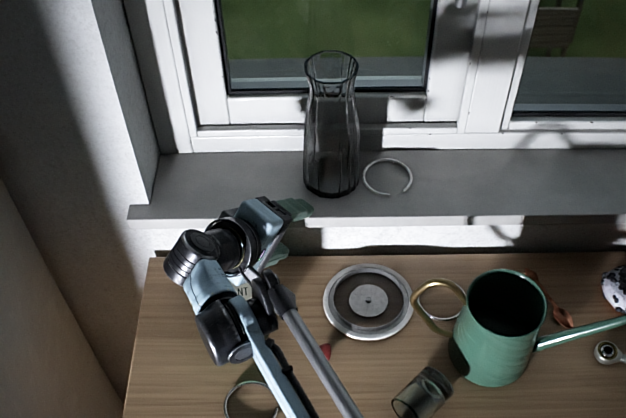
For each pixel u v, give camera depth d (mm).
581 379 906
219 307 675
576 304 982
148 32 879
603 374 909
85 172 935
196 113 1008
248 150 1044
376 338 949
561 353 932
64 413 1134
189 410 896
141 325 980
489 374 880
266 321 679
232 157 1038
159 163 1035
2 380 908
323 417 886
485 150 1034
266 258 853
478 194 979
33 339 1020
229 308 676
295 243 1053
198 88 972
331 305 989
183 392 913
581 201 965
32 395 1006
